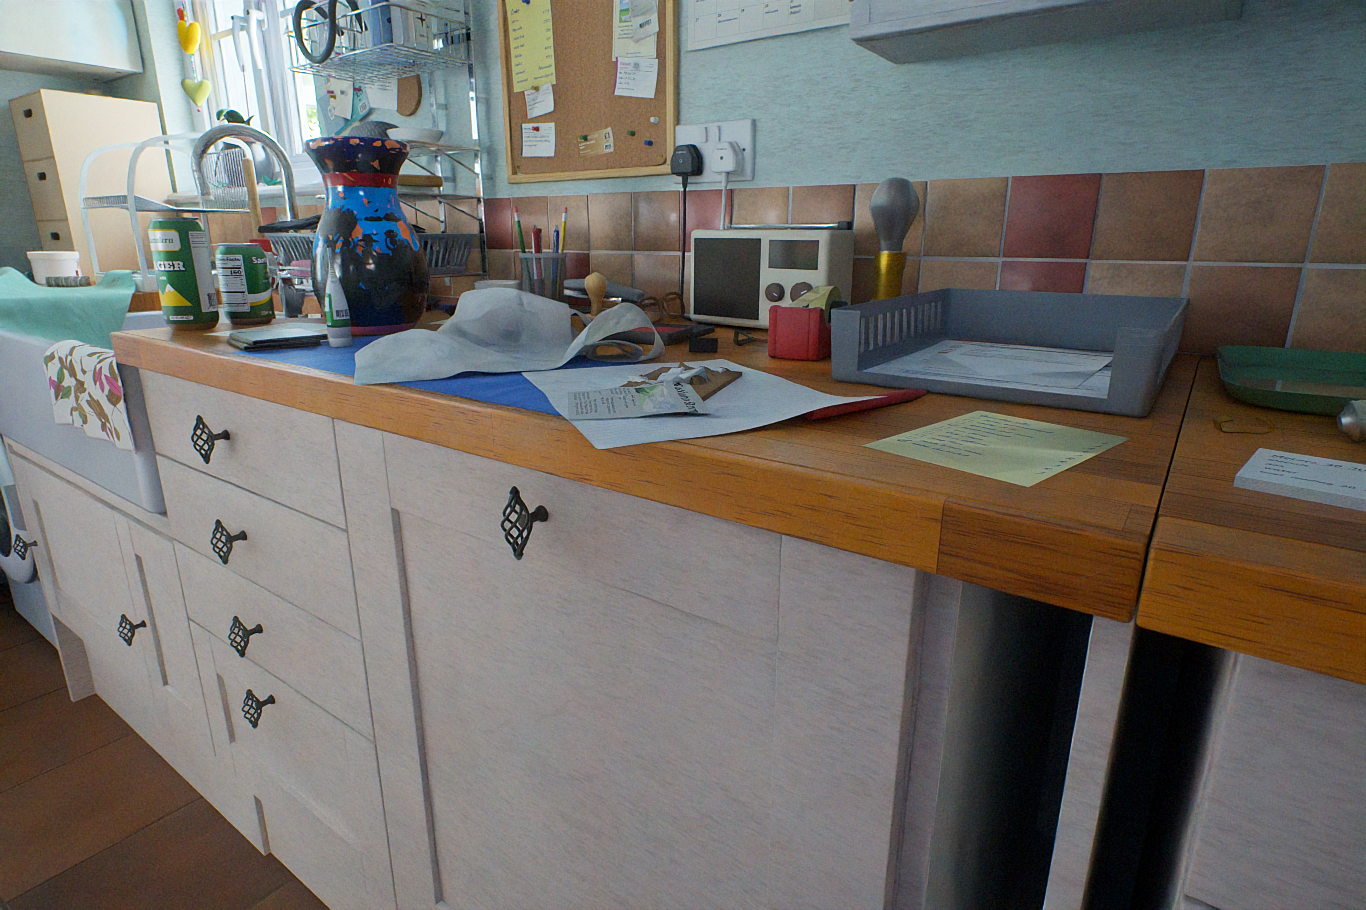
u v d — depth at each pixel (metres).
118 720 1.663
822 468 0.419
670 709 0.562
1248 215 0.771
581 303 1.348
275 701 1.000
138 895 1.223
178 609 1.149
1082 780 0.402
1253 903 0.349
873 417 0.537
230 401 0.876
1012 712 0.669
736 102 1.090
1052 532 0.341
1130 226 0.834
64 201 2.010
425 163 1.528
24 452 1.515
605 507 0.544
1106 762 0.392
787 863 0.516
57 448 1.284
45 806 1.412
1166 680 0.922
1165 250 0.820
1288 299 0.767
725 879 0.568
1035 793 0.965
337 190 0.910
